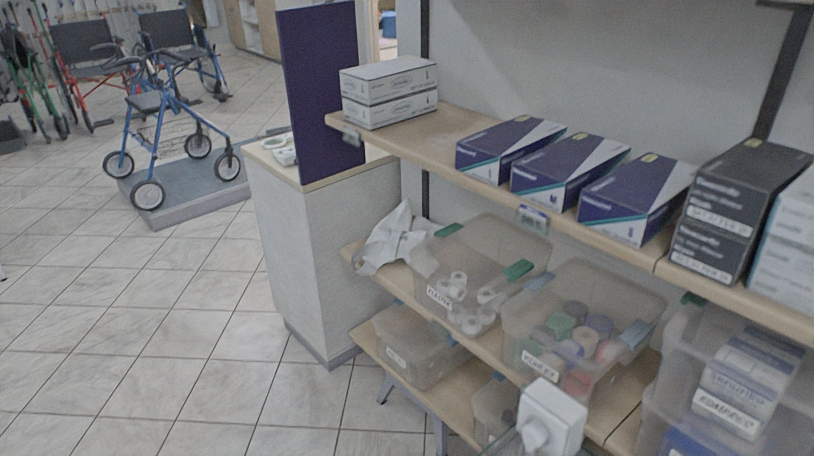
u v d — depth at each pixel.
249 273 2.761
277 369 2.178
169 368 2.195
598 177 1.018
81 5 6.003
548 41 1.227
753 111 0.954
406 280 1.563
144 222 3.246
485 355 1.300
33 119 4.976
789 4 0.762
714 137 1.023
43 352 2.293
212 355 2.254
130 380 2.143
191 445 1.873
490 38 1.355
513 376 1.242
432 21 1.490
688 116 1.046
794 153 0.799
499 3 1.294
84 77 4.398
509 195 1.040
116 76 6.217
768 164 0.768
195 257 2.901
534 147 1.108
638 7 1.043
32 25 5.779
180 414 1.991
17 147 4.315
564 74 1.227
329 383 2.105
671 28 1.010
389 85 1.335
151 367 2.202
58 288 2.687
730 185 0.730
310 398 2.043
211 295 2.609
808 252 0.689
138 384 2.123
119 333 2.386
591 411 1.143
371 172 1.844
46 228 3.212
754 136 0.956
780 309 0.731
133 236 3.109
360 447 1.851
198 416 1.981
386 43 6.186
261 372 2.164
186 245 3.009
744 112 0.966
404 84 1.367
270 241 2.091
